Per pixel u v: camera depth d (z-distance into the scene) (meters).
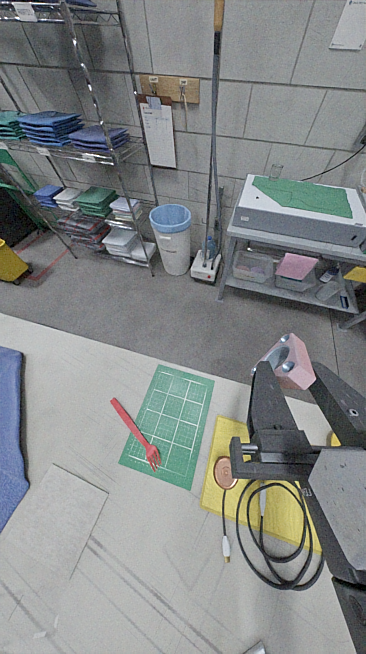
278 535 0.299
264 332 1.466
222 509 0.311
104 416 0.388
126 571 0.277
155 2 0.731
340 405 0.131
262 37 0.733
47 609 0.257
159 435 0.370
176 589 0.269
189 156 1.158
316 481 0.068
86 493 0.321
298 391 1.227
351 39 0.685
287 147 0.996
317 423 0.390
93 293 1.641
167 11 0.741
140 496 0.322
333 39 0.695
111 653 0.240
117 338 1.406
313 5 0.653
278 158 1.047
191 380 0.430
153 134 1.080
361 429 0.116
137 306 1.575
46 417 0.384
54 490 0.322
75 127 1.017
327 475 0.062
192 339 1.417
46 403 0.398
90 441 0.364
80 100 1.065
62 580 0.271
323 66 0.752
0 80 1.057
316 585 0.274
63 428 0.374
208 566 0.282
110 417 0.387
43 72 1.003
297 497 0.324
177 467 0.343
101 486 0.328
